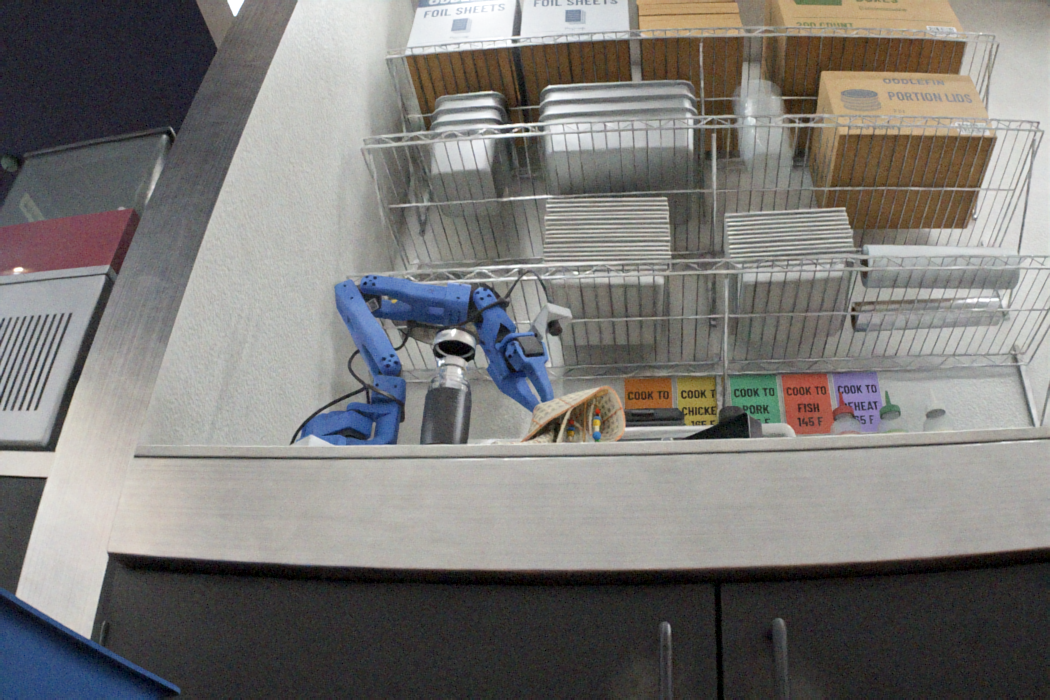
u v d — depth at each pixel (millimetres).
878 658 683
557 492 783
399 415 961
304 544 784
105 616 837
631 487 777
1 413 1034
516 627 743
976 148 1563
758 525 741
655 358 1725
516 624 745
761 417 1655
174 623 778
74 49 3224
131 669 574
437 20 1882
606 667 714
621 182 1727
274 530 795
